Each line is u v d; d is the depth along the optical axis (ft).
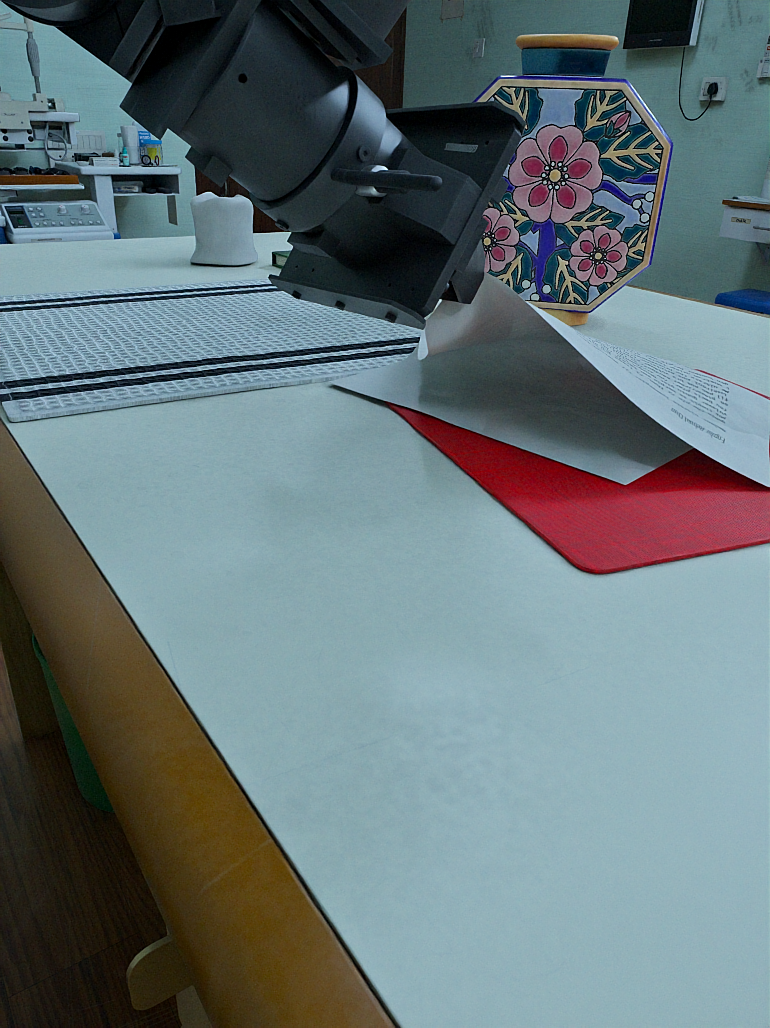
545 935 0.553
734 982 0.527
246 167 0.950
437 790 0.670
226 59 0.858
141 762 0.694
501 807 0.655
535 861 0.608
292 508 1.143
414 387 1.659
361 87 0.966
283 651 0.836
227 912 0.565
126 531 1.063
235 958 0.539
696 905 0.579
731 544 1.075
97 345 1.858
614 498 1.196
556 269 2.184
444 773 0.687
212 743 0.717
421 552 1.040
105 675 0.796
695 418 1.351
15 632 3.818
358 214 1.020
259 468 1.269
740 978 0.530
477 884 0.588
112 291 2.422
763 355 2.043
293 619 0.890
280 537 1.063
